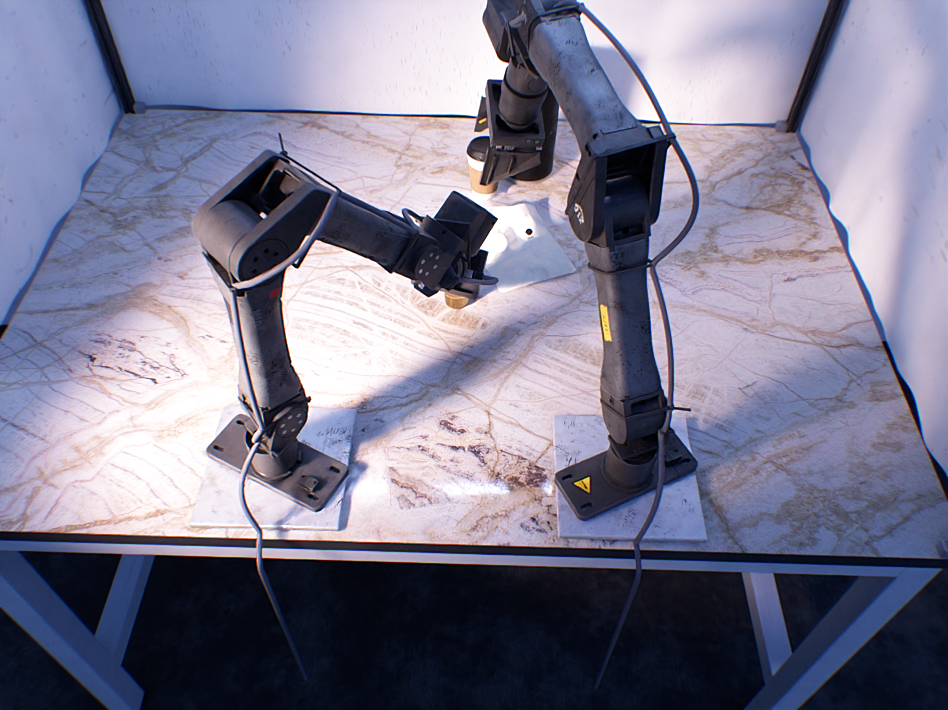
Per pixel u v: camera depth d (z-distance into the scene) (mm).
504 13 984
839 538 1029
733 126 1636
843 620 1229
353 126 1611
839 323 1278
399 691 1695
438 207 1449
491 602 1827
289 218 774
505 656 1747
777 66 1548
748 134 1618
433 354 1219
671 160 1555
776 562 1031
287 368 933
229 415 1126
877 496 1070
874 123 1311
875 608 1154
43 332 1234
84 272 1322
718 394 1179
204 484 1052
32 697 1674
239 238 766
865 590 1164
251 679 1705
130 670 1713
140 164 1516
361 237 889
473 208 1023
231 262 770
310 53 1549
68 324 1246
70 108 1423
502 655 1748
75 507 1037
